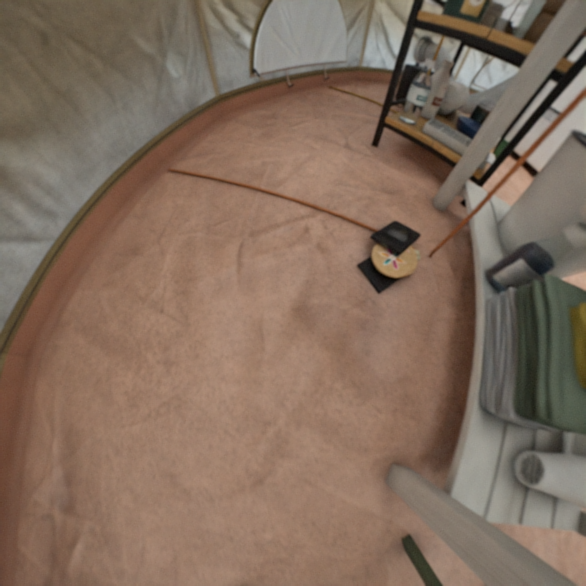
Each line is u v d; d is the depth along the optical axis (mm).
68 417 308
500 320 238
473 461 189
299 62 697
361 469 291
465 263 444
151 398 340
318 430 322
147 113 436
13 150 197
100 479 264
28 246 292
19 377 301
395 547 221
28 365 329
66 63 196
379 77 1010
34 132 216
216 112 679
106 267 455
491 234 340
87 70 236
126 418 321
